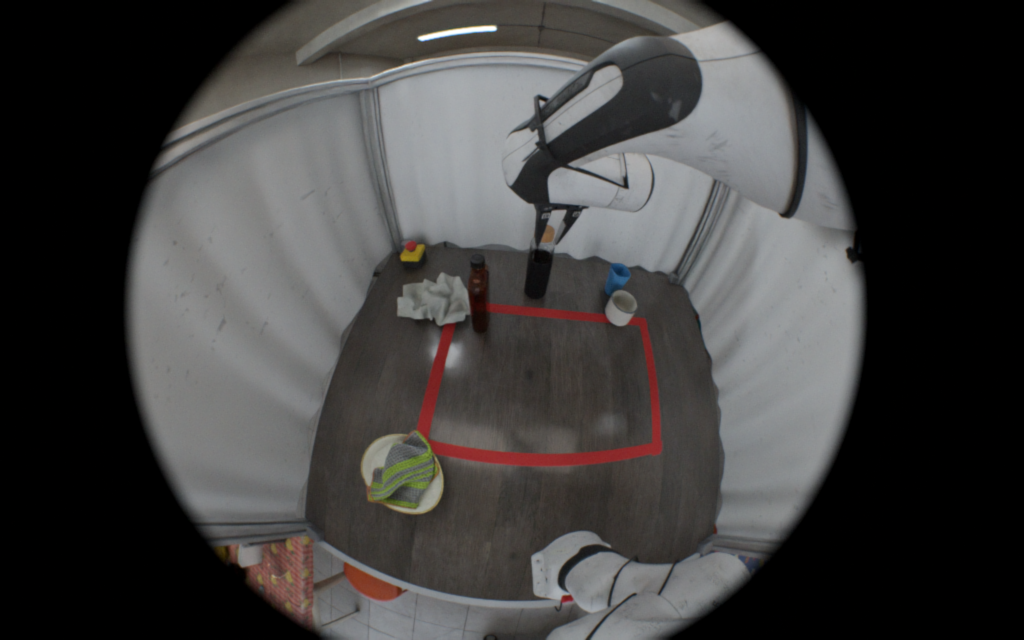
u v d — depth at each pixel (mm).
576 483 377
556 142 118
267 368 288
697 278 663
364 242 690
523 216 732
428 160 605
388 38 985
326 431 421
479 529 312
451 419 483
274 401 304
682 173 449
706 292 601
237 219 167
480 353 589
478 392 526
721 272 503
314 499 278
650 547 199
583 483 375
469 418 486
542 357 581
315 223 410
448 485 382
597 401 501
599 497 344
